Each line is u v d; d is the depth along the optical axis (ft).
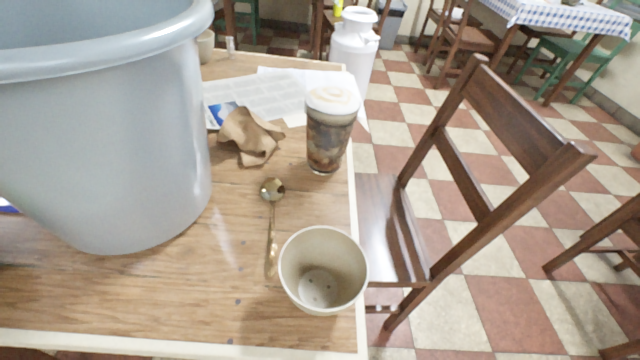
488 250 4.350
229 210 1.383
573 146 1.375
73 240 1.018
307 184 1.565
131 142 0.794
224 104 2.052
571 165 1.383
